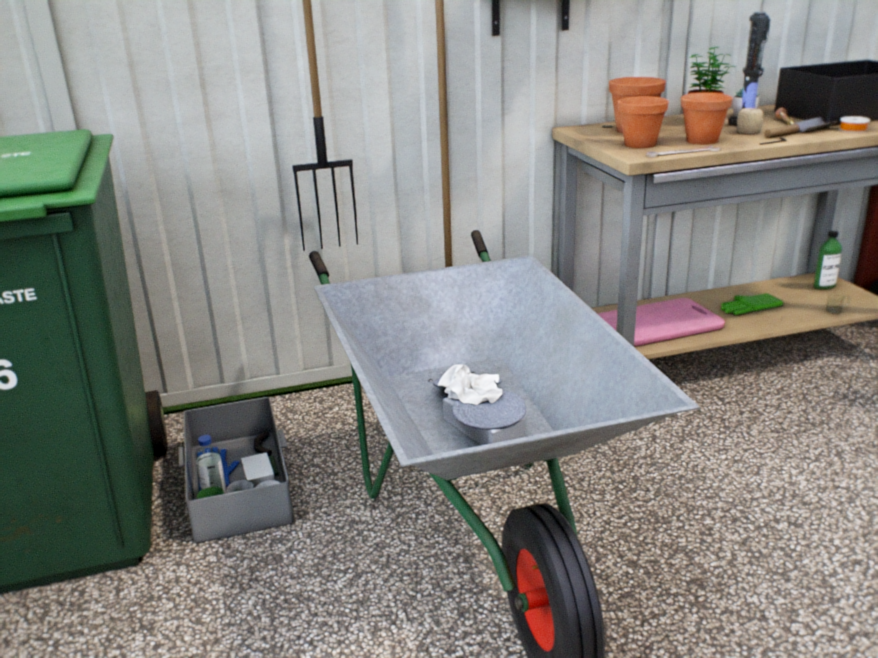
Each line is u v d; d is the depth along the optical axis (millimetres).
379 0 2565
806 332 3298
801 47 3028
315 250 2836
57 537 2086
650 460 2549
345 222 2826
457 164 2854
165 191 2624
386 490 2463
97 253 1821
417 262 2957
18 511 2025
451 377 2150
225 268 2766
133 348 2346
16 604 2096
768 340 3248
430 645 1919
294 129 2657
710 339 2870
